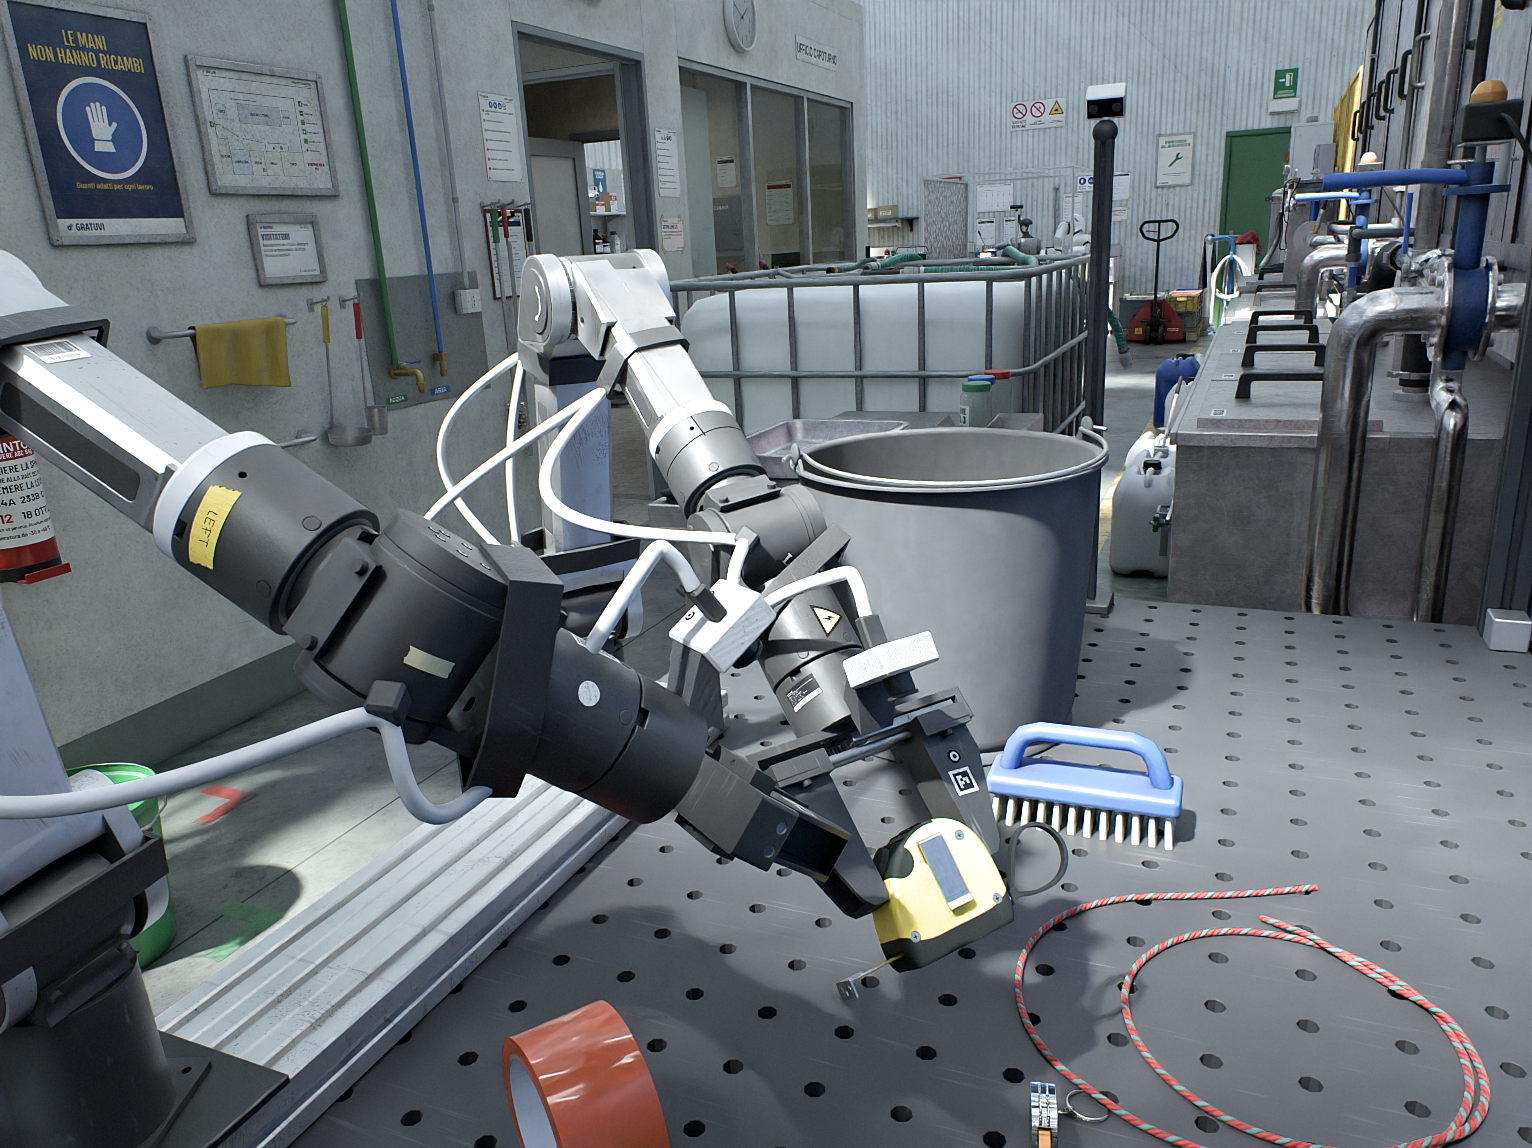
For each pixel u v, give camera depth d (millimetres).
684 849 891
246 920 2205
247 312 3083
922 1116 610
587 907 820
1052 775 886
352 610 390
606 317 725
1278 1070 628
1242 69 11556
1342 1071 625
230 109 2979
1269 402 2194
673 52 5126
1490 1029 651
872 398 2691
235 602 406
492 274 4039
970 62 12610
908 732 621
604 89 8183
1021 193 12797
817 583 574
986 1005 694
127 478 405
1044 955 738
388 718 377
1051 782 876
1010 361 2588
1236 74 11585
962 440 1167
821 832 510
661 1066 657
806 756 576
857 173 7511
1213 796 928
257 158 3070
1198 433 2040
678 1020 695
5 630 508
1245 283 6272
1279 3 11252
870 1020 686
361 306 3465
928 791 619
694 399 703
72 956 519
